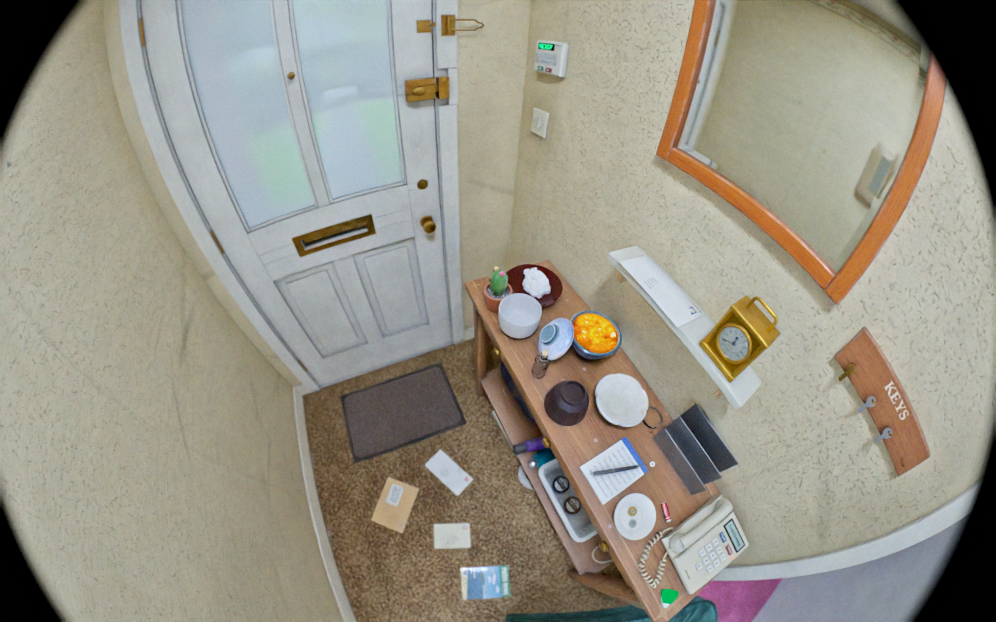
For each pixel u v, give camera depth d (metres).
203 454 0.569
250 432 0.877
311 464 1.296
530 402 0.748
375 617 0.870
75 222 0.202
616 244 0.761
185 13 0.225
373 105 0.739
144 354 0.441
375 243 1.099
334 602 0.810
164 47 0.251
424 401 1.561
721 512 0.473
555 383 0.778
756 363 0.454
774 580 0.802
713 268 0.506
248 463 0.783
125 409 0.329
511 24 0.661
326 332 1.318
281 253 0.931
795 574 0.302
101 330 0.297
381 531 1.135
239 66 0.451
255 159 0.675
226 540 0.491
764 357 0.434
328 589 0.835
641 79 0.474
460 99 0.815
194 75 0.384
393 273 1.254
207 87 0.435
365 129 0.786
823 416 0.312
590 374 0.798
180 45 0.283
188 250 0.708
